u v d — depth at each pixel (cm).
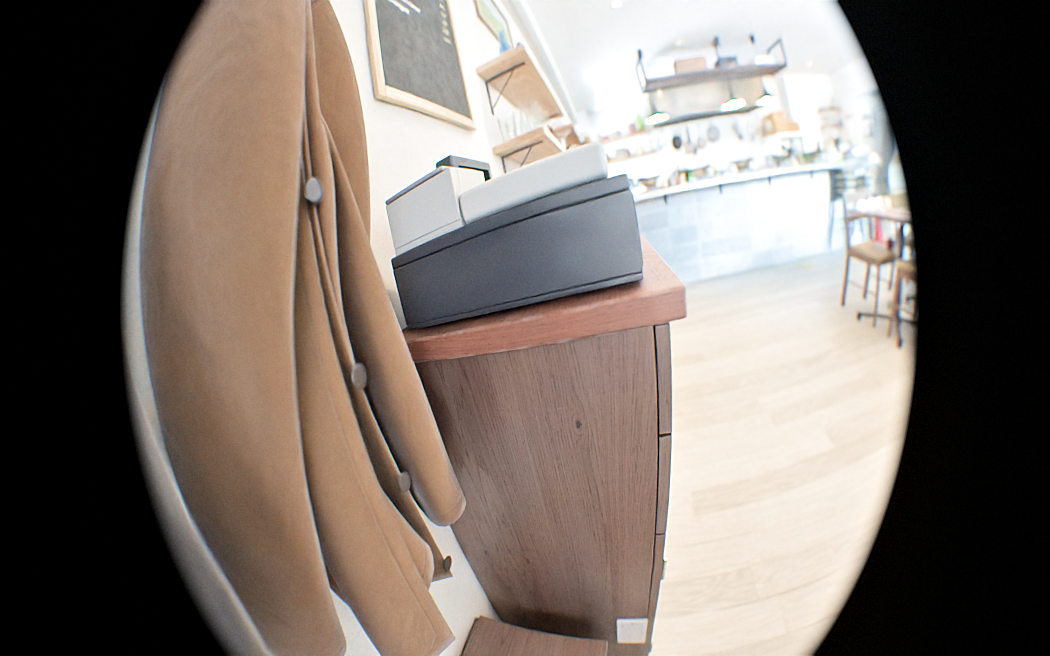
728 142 398.6
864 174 150.5
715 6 163.6
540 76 104.6
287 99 11.5
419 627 18.3
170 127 7.2
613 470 32.9
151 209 7.2
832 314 130.7
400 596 17.9
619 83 359.0
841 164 165.1
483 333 33.4
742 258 277.7
